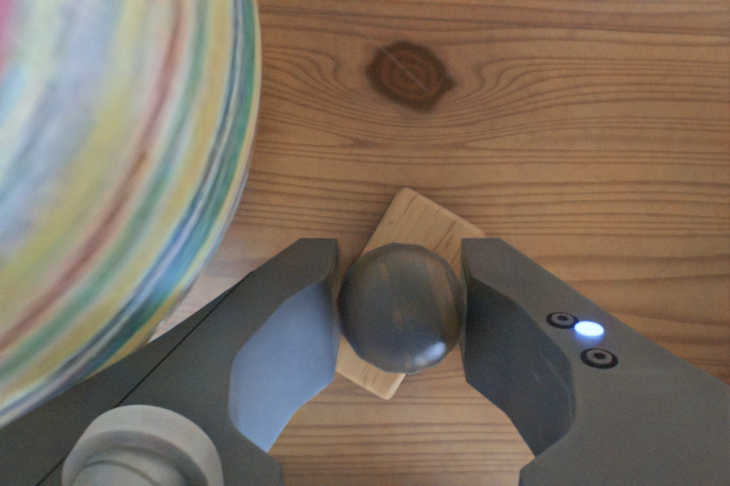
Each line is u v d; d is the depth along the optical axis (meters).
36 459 0.076
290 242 0.177
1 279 0.074
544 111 0.176
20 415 0.093
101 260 0.082
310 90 0.177
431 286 0.116
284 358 0.116
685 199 0.175
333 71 0.177
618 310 0.176
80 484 0.059
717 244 0.175
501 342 0.118
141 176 0.082
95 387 0.090
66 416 0.084
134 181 0.081
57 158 0.073
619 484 0.070
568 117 0.176
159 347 0.099
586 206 0.176
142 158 0.081
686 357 0.175
